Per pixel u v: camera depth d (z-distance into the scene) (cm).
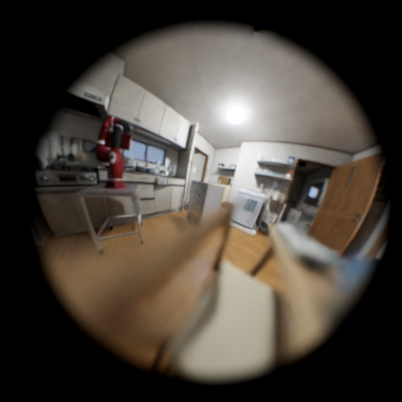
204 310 15.7
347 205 46.8
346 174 50.2
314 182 142.0
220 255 36.3
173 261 8.9
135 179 85.3
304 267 12.5
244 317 13.9
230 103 85.1
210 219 16.8
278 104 60.5
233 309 16.4
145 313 23.0
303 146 103.8
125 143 47.5
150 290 5.8
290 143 118.9
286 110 62.9
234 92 65.8
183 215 164.7
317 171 146.4
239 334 9.7
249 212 147.8
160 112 81.8
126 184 72.7
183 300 36.7
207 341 8.2
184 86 64.3
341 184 59.0
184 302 35.6
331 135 51.4
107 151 41.8
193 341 7.9
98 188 39.4
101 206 59.1
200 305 17.0
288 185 136.6
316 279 8.7
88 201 46.8
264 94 55.8
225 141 209.6
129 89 40.0
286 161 131.4
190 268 62.4
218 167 252.4
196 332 10.0
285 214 269.0
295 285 8.8
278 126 96.2
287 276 11.4
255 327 10.9
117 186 51.0
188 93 75.8
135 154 108.3
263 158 161.5
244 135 158.1
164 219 131.5
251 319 13.2
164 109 83.3
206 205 110.4
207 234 17.3
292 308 5.8
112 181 46.9
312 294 6.2
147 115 71.8
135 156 109.6
